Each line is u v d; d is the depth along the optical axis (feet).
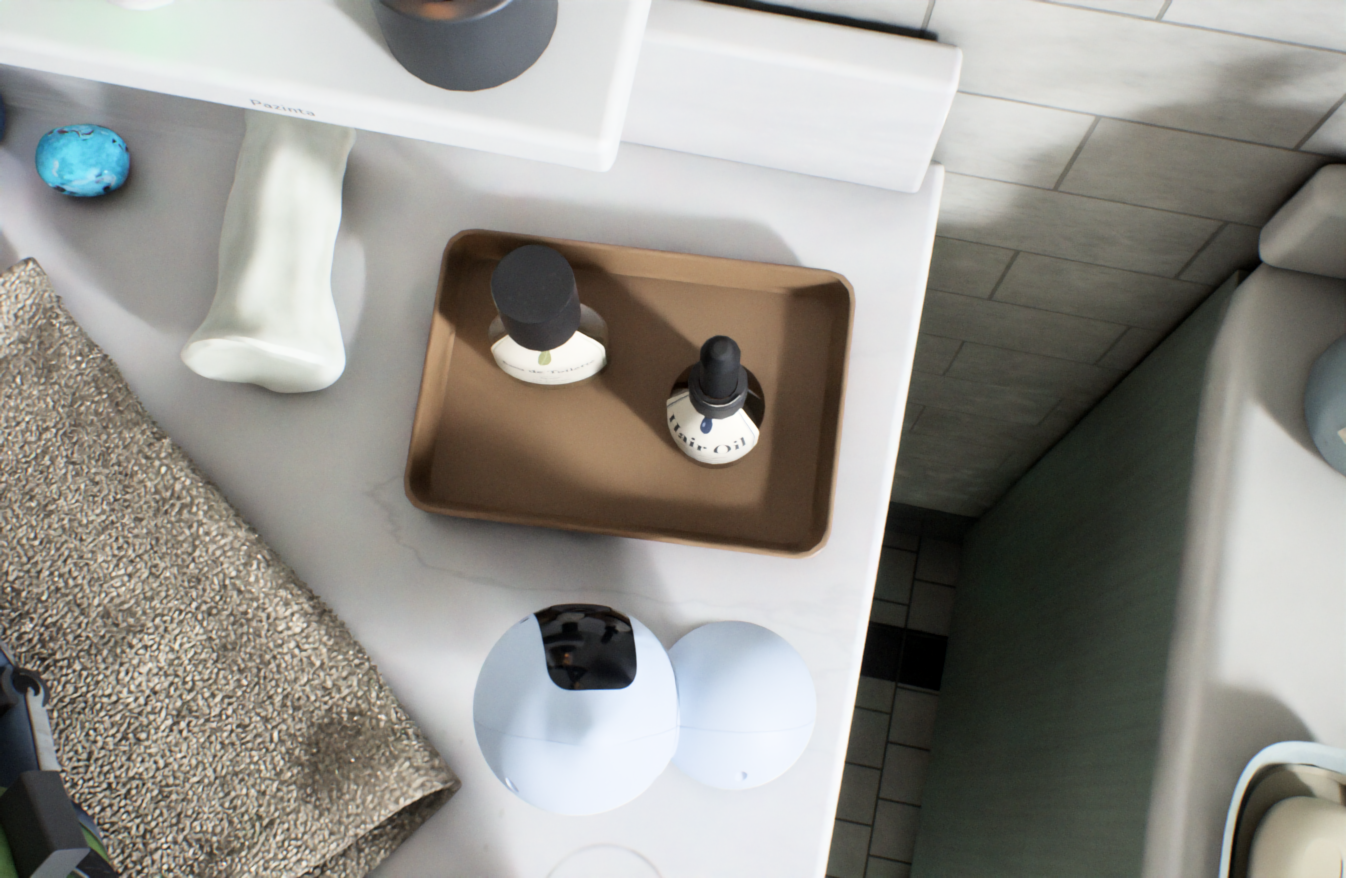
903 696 4.745
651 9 1.851
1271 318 2.119
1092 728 2.626
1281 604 2.026
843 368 2.019
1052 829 2.772
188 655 1.975
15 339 2.076
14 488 2.030
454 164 2.161
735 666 1.745
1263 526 2.051
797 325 2.082
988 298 2.696
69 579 2.002
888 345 2.086
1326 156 1.958
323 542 2.038
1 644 1.894
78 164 2.083
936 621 4.797
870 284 2.107
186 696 1.963
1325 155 1.956
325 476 2.059
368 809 1.890
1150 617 2.401
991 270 2.566
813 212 2.134
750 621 2.002
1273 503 2.058
